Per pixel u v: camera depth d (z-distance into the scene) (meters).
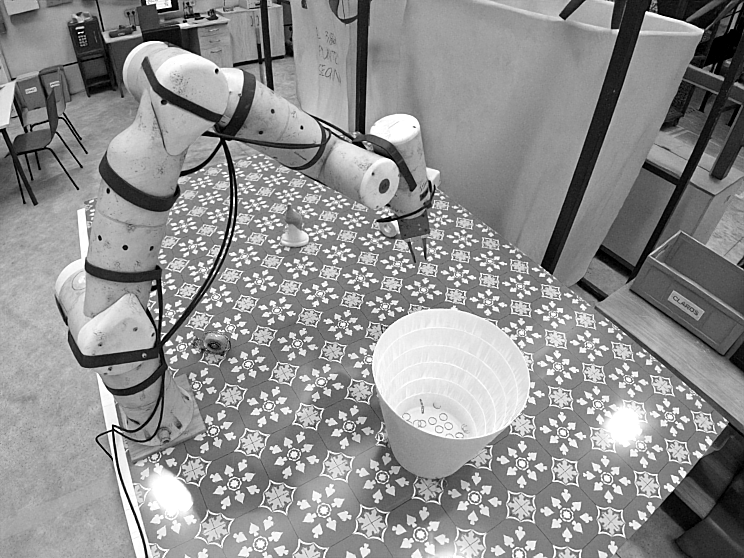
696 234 2.291
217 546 0.755
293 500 0.831
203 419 0.958
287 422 0.963
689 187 2.172
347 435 0.944
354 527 0.796
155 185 0.555
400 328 0.844
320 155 0.797
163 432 0.872
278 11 5.847
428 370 0.940
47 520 1.511
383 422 0.971
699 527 1.365
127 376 0.753
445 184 1.927
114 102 5.001
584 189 1.278
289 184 1.741
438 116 1.797
